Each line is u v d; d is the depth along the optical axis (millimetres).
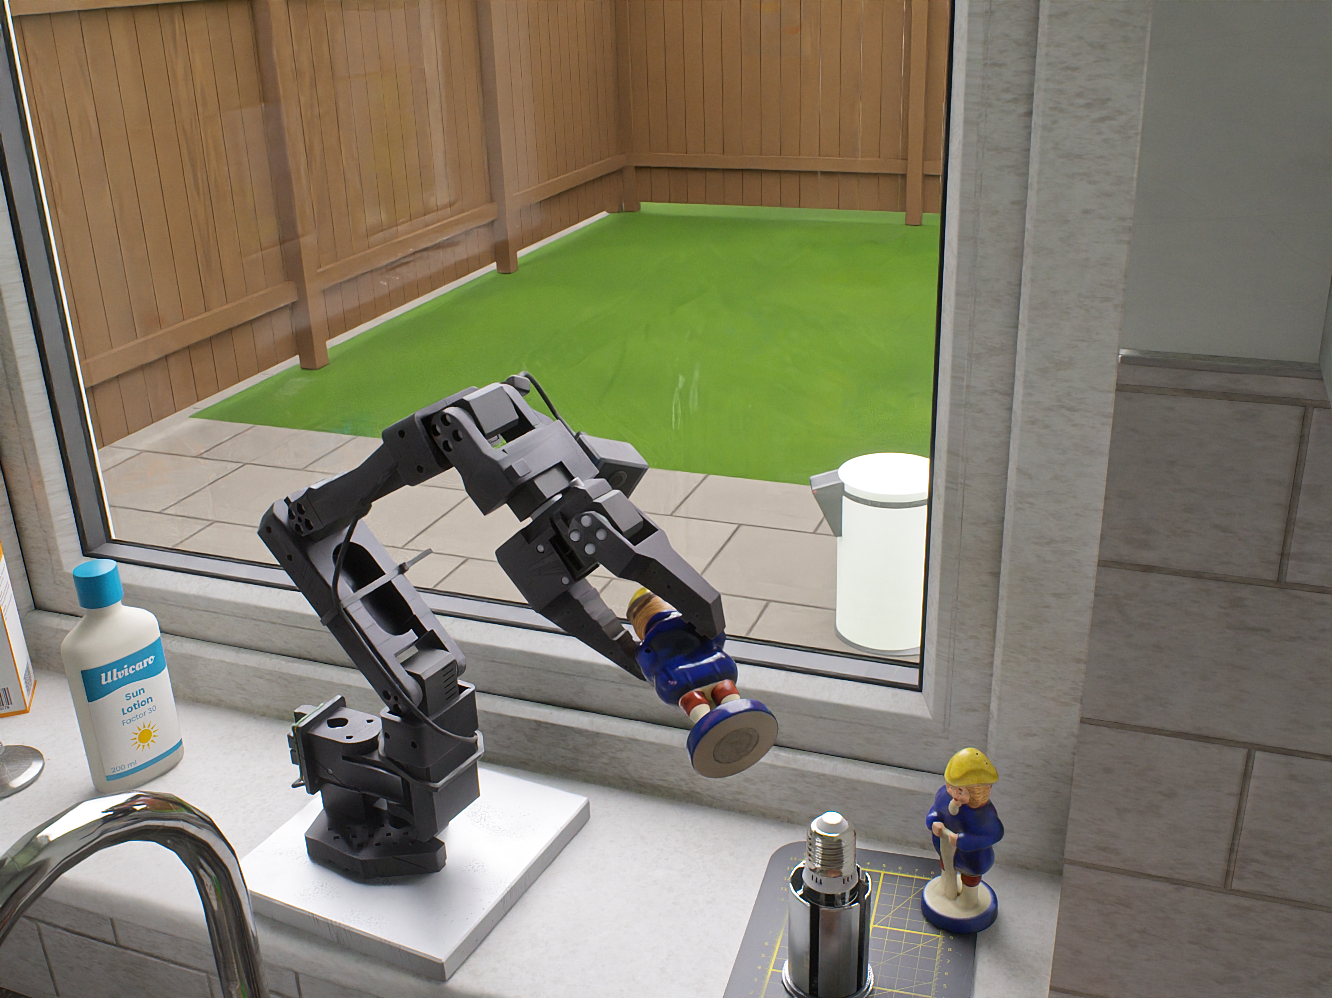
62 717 1013
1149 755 555
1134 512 518
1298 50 445
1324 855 543
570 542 651
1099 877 586
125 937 872
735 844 846
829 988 704
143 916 811
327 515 726
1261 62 451
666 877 818
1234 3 447
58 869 529
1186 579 521
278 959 778
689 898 799
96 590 869
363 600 780
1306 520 495
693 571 664
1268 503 498
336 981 766
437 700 766
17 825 884
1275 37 446
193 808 613
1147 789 561
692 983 732
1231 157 466
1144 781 560
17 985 944
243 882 648
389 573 780
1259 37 448
